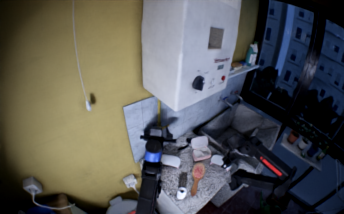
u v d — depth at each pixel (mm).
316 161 771
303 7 626
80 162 511
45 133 349
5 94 190
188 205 565
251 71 1351
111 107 519
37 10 180
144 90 596
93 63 393
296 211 899
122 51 445
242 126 1554
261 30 1086
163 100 476
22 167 282
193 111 946
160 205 905
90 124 482
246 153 514
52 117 355
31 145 310
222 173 731
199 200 589
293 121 1062
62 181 463
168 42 361
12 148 239
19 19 147
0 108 181
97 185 650
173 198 596
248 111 1435
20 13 139
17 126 250
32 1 151
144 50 473
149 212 337
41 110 315
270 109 1261
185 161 806
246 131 1524
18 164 264
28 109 275
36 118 307
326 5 401
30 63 237
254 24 1045
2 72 162
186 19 295
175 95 415
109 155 621
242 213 1104
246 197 1279
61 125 391
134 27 428
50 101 332
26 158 297
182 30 308
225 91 1171
